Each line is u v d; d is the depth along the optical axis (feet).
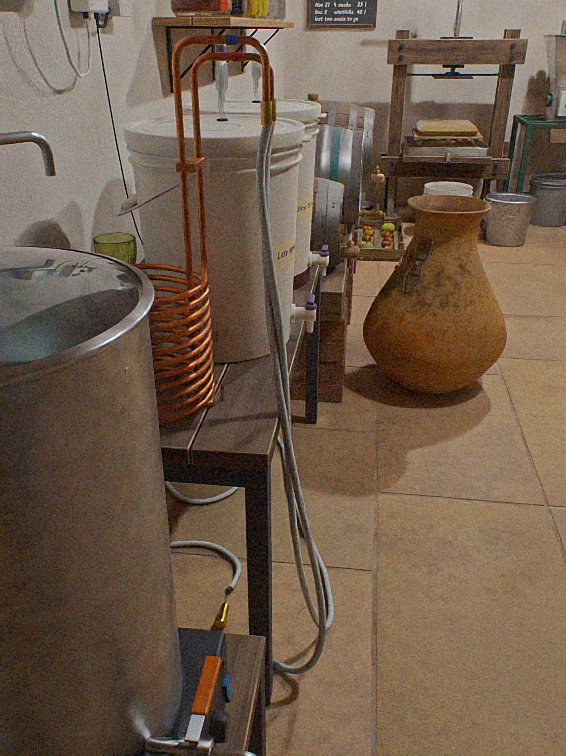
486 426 6.889
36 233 4.166
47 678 1.787
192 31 7.356
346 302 7.369
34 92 4.052
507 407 7.237
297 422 6.953
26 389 1.451
